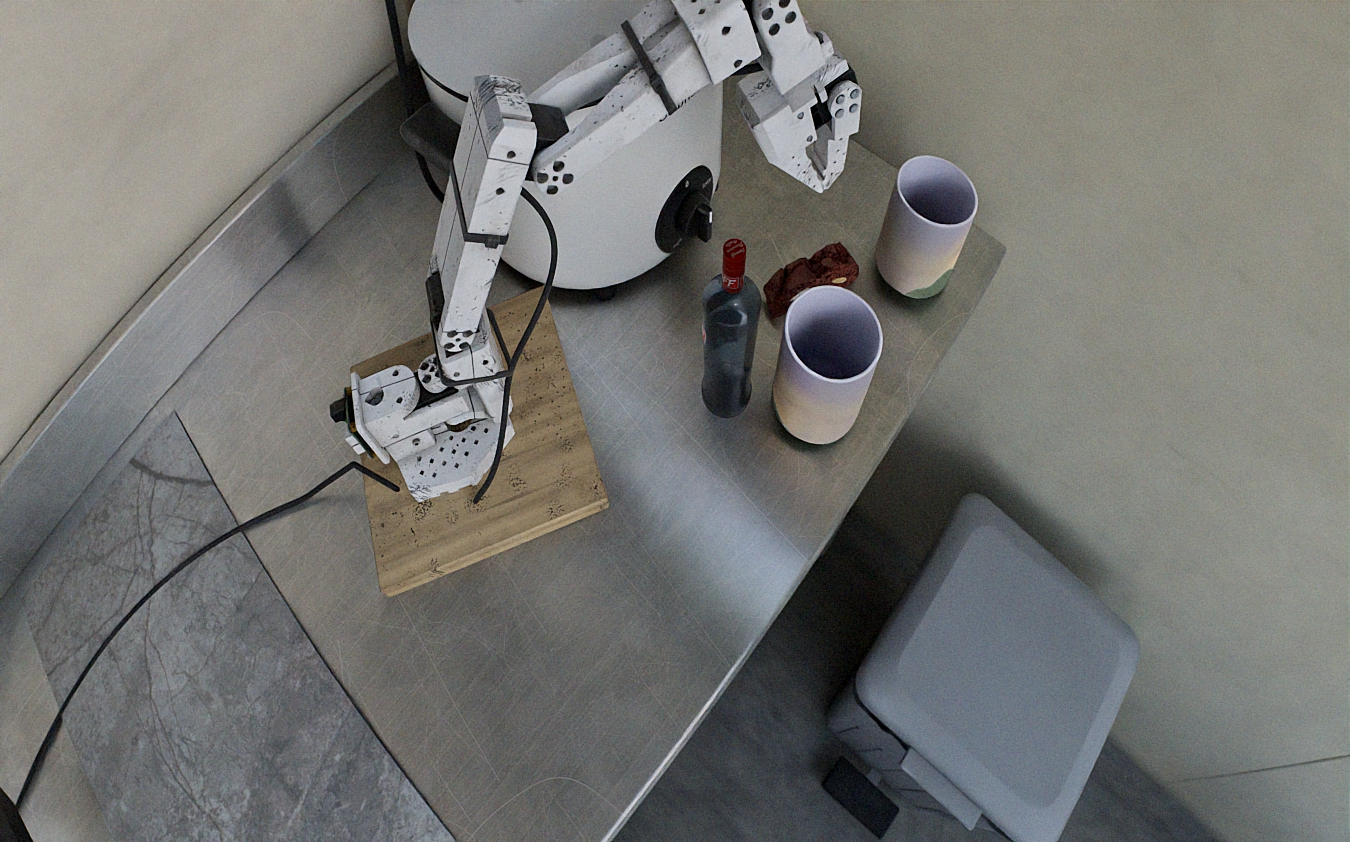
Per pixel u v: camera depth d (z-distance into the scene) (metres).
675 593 0.476
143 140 0.452
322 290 0.601
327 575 0.490
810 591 1.276
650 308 0.570
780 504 0.498
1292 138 0.373
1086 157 0.529
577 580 0.482
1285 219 0.412
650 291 0.577
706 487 0.506
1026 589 0.795
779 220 0.603
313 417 0.546
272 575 0.492
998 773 0.712
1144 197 0.507
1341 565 0.528
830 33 0.654
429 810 0.419
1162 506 0.703
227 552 0.497
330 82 0.574
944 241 0.492
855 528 1.320
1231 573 0.667
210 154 0.511
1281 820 0.827
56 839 0.405
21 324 0.429
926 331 0.551
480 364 0.422
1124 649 0.756
